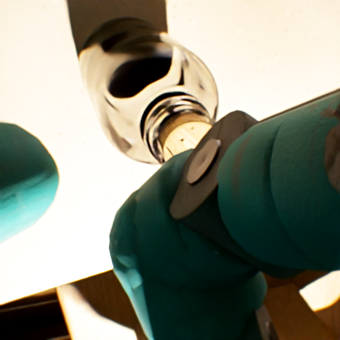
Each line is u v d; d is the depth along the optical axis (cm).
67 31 21.5
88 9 21.3
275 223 6.1
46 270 25.5
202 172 7.8
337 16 24.1
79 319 63.3
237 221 6.9
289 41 24.0
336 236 5.3
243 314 9.2
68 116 22.9
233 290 9.1
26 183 10.8
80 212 24.8
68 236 25.1
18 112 22.3
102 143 23.7
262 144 6.3
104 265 26.2
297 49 24.3
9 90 21.8
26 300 113.7
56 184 11.6
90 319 63.7
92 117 23.1
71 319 63.1
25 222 11.1
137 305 9.7
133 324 65.6
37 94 22.2
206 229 7.7
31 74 21.8
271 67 24.3
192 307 9.0
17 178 10.6
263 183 6.2
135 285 9.4
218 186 7.2
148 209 8.9
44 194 11.2
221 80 24.0
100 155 23.9
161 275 8.9
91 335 64.6
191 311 9.0
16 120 22.4
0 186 10.3
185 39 22.8
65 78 22.2
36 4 20.8
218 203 7.3
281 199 5.8
